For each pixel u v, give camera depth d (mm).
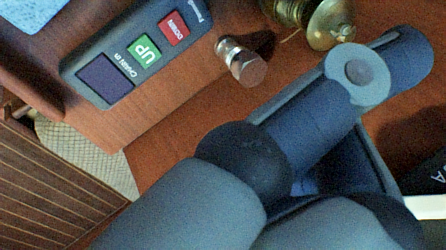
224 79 359
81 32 261
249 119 56
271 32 357
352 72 60
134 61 270
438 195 179
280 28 360
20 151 1178
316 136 55
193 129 334
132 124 342
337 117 57
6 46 241
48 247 1557
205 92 359
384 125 256
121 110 324
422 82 265
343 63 61
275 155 51
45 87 269
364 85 60
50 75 269
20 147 1169
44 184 1320
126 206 1620
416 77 67
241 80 294
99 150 596
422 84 264
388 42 67
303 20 279
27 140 1165
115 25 252
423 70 67
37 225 1437
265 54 356
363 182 53
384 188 52
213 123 328
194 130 333
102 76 264
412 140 241
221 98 344
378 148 248
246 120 56
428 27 293
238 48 305
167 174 51
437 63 269
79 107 300
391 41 67
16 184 1255
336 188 55
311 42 278
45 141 545
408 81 67
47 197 1368
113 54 258
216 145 51
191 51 322
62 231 1536
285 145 53
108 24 257
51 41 254
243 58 289
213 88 357
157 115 351
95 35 256
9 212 1320
